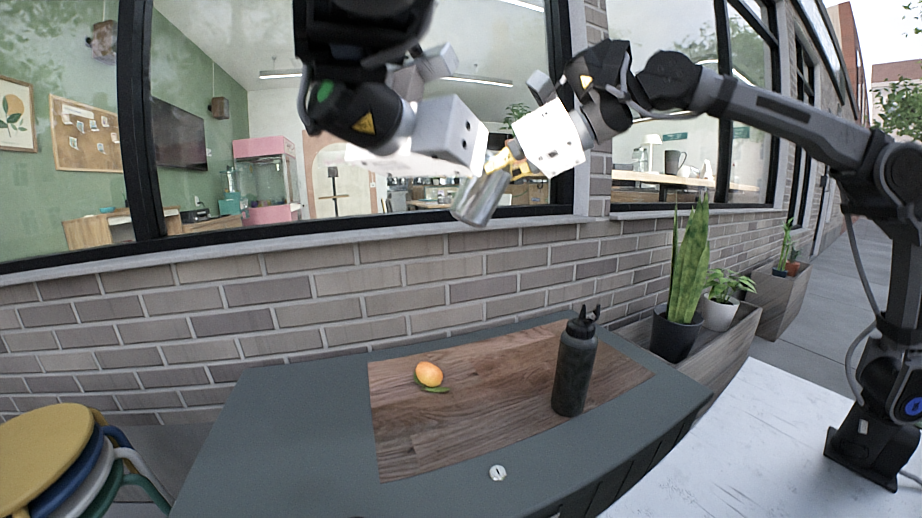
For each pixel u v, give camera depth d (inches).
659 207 38.75
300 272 21.81
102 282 15.69
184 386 19.97
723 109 8.69
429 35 117.04
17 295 12.21
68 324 14.78
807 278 50.08
